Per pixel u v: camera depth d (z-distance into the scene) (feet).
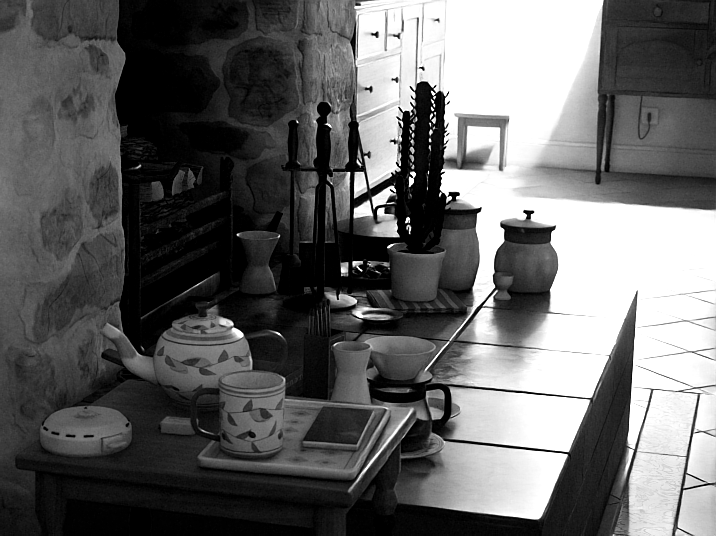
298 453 6.474
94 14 9.011
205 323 7.039
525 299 12.118
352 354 7.847
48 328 8.834
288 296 11.914
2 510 8.972
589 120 26.954
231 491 6.229
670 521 10.925
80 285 9.118
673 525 10.854
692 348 15.524
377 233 13.444
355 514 7.801
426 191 11.644
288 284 11.694
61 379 9.015
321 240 11.702
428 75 25.815
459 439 8.746
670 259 19.765
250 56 13.378
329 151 11.339
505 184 25.296
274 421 6.376
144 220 11.112
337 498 6.118
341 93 14.326
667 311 17.034
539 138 27.237
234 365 7.008
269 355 10.358
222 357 6.973
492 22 27.044
